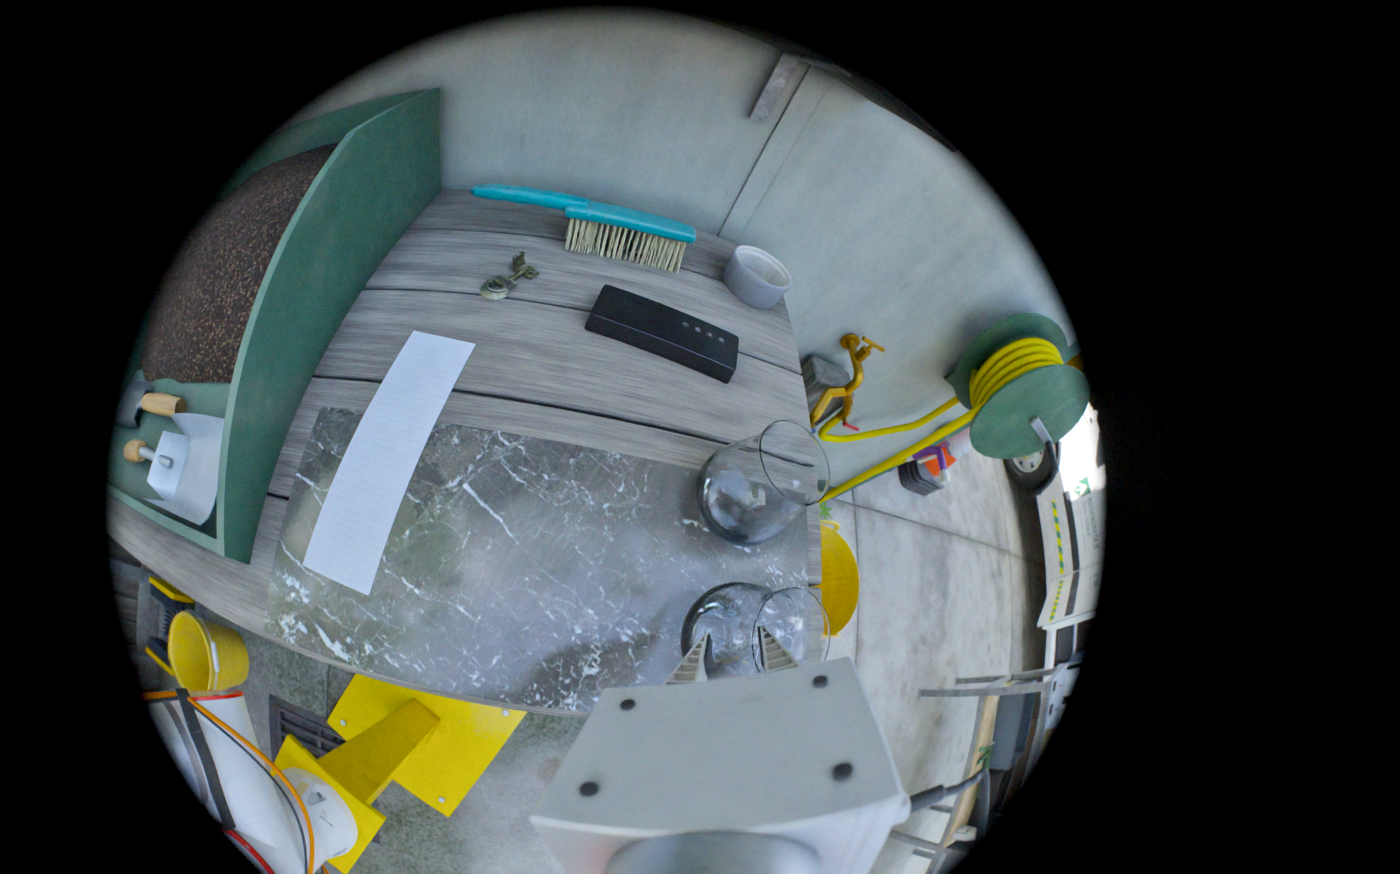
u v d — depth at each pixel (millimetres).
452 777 885
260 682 811
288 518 258
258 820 152
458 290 360
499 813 884
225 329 245
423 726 806
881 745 72
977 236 278
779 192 395
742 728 106
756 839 61
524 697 263
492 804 891
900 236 378
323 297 269
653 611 302
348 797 321
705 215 472
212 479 217
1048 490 1546
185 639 617
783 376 412
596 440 336
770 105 245
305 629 237
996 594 1637
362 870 668
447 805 848
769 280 454
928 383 684
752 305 438
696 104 283
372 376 312
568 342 362
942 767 1186
